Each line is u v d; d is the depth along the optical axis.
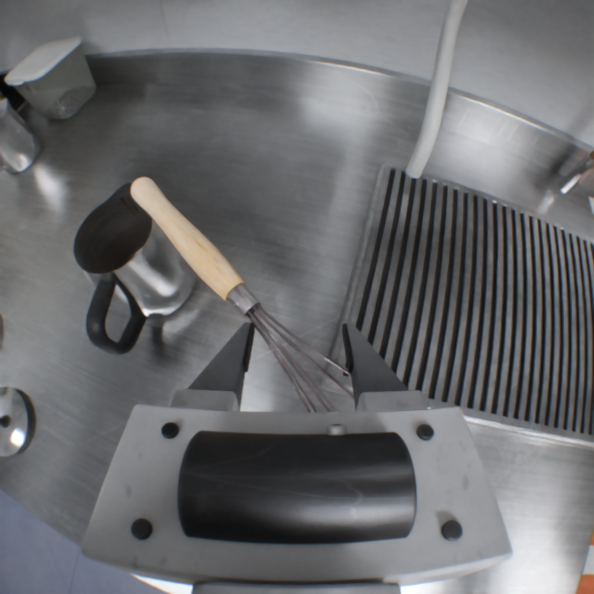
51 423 0.250
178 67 0.390
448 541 0.067
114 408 0.258
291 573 0.062
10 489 0.223
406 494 0.068
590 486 0.223
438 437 0.094
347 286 0.298
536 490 0.227
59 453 0.241
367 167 0.350
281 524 0.066
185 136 0.374
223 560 0.064
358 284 0.260
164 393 0.264
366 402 0.120
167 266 0.239
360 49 0.326
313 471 0.072
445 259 0.268
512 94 0.305
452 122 0.364
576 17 0.184
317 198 0.333
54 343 0.278
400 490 0.069
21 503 0.220
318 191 0.337
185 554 0.065
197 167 0.352
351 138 0.368
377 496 0.068
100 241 0.256
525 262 0.271
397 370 0.235
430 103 0.229
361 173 0.347
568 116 0.292
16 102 0.454
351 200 0.333
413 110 0.370
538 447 0.242
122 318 0.288
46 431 0.247
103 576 0.863
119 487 0.078
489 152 0.368
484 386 0.233
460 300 0.258
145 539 0.066
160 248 0.226
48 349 0.276
